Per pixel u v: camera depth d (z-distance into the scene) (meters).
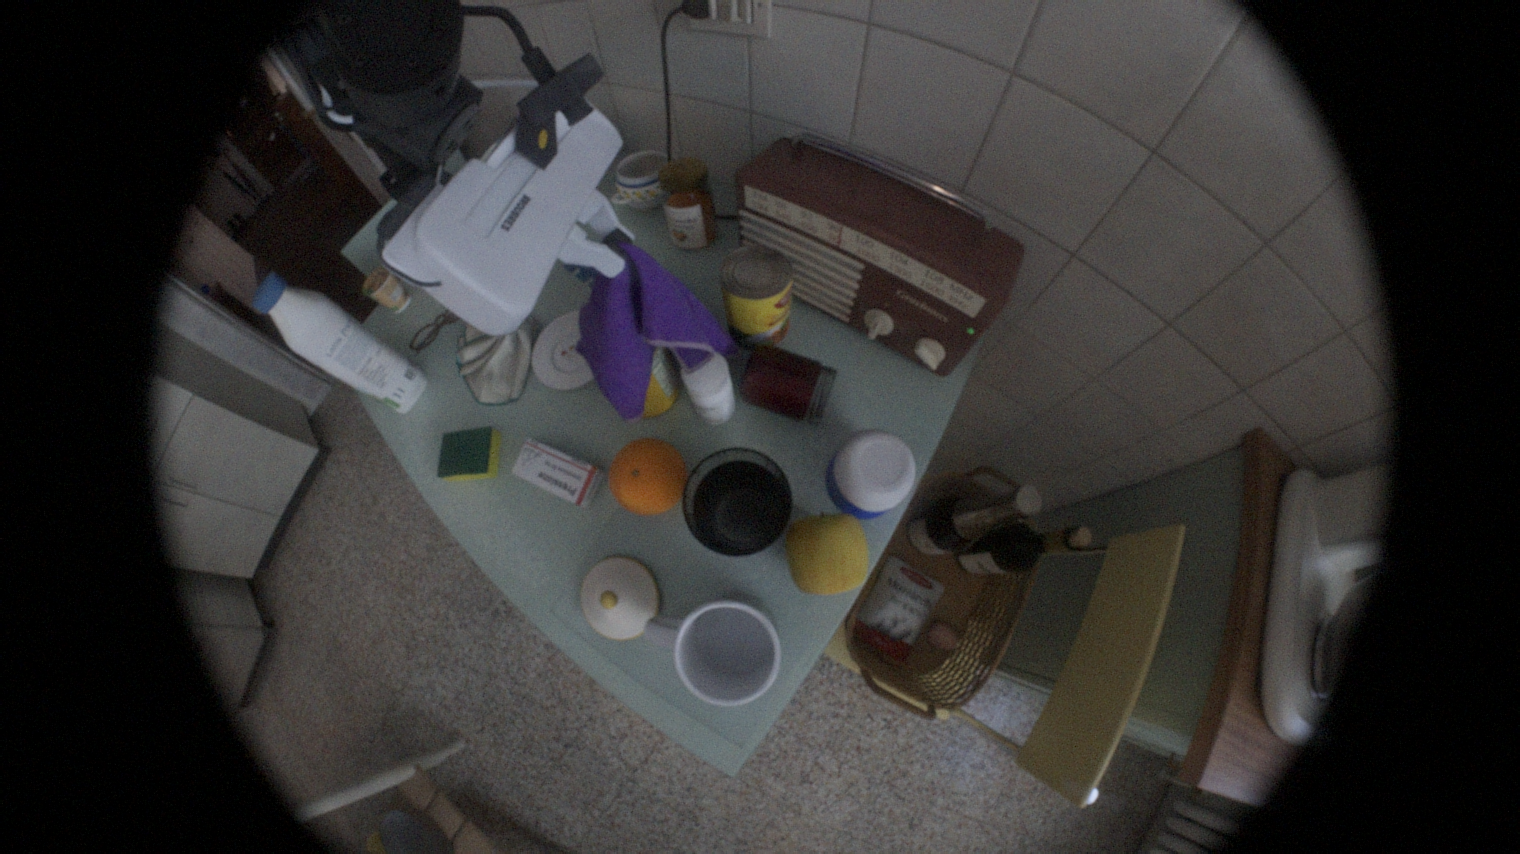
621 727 0.890
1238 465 0.339
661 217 0.558
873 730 0.899
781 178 0.352
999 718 0.891
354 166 0.875
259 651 0.722
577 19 0.408
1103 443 0.548
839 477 0.349
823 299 0.447
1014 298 0.464
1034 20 0.201
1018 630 0.660
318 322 0.268
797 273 0.437
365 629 0.918
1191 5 0.112
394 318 0.497
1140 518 0.502
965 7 0.224
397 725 0.802
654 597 0.351
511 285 0.168
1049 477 0.721
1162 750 0.495
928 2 0.236
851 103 0.372
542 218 0.189
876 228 0.329
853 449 0.346
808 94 0.388
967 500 0.498
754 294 0.376
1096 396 0.490
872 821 0.785
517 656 0.949
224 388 0.682
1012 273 0.313
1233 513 0.318
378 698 0.828
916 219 0.333
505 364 0.451
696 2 0.304
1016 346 0.526
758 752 0.877
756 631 0.345
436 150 0.151
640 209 0.547
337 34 0.061
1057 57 0.216
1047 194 0.328
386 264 0.127
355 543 1.035
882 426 0.432
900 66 0.306
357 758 0.715
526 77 0.569
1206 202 0.216
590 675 0.329
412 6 0.075
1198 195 0.218
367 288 0.440
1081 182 0.293
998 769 0.826
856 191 0.346
